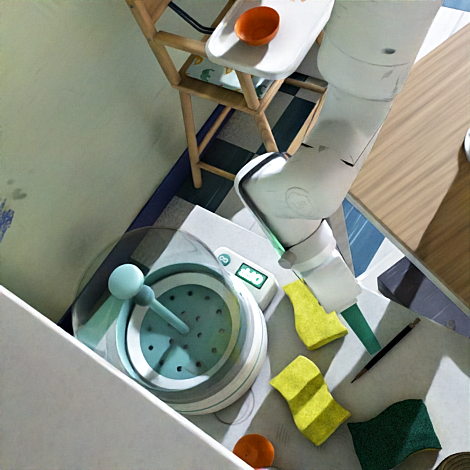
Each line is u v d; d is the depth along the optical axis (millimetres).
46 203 1615
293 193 581
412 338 801
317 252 674
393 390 776
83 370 321
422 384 770
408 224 854
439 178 875
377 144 933
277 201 613
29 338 340
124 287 620
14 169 1472
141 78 1725
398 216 865
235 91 1531
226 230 966
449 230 833
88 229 1813
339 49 468
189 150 1896
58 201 1650
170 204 2108
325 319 820
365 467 719
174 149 2020
